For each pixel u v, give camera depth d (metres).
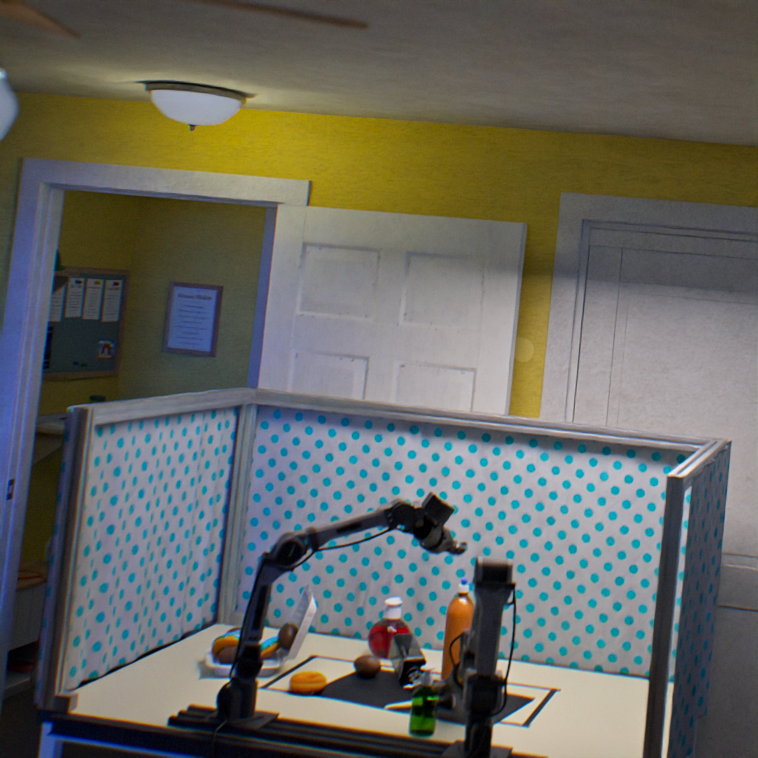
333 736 3.396
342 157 4.997
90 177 5.137
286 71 3.999
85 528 3.635
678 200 4.779
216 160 5.077
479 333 4.688
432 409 4.362
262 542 4.478
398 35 3.230
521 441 4.364
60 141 5.188
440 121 4.898
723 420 4.703
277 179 5.013
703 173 4.773
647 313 4.778
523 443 4.362
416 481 4.410
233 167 5.064
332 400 4.415
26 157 5.206
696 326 4.746
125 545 3.854
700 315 4.747
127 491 3.835
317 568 4.434
